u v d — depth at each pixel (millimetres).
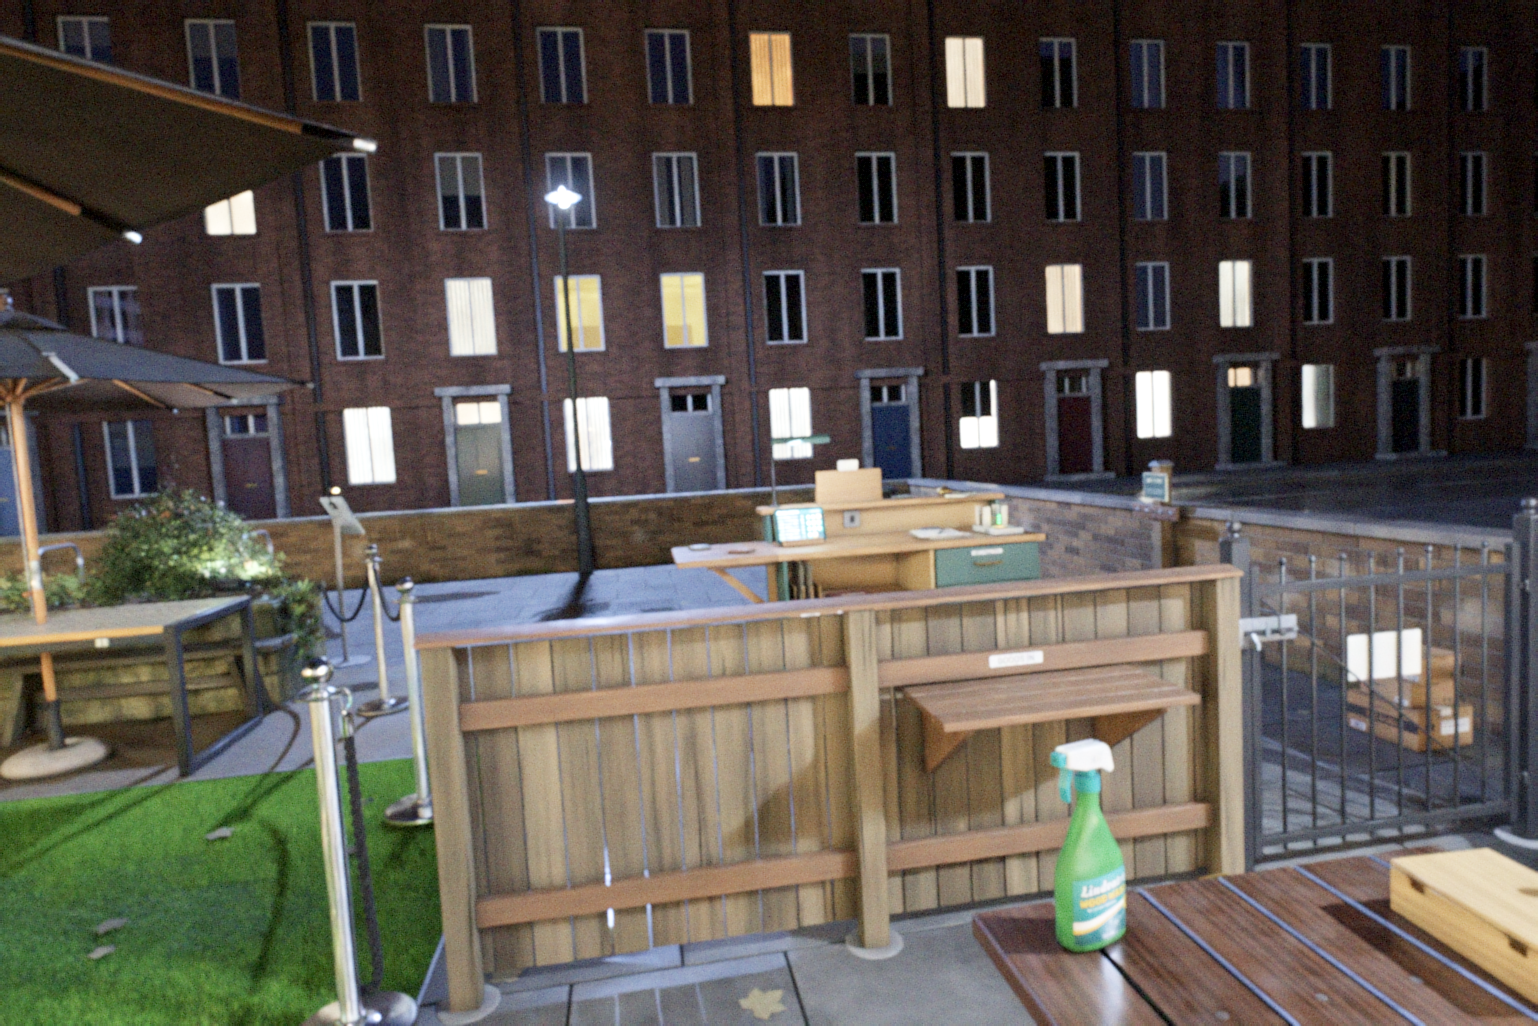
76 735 4952
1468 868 1148
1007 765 2549
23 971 2576
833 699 2448
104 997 2410
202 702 5260
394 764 4196
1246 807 2643
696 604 8025
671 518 11000
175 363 4266
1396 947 1100
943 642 2492
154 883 3082
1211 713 2606
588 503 10790
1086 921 1119
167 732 4911
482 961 2332
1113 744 2487
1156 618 2599
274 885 3023
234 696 5288
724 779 2410
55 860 3341
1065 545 7393
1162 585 2596
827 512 4515
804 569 4182
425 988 2371
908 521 4591
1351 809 3133
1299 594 4797
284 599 5421
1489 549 3707
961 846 2500
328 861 2119
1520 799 2843
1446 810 2796
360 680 5864
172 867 3202
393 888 2963
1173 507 5656
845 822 2477
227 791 3967
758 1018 2173
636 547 10948
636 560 10964
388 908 2819
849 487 4486
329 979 2450
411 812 3497
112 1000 2417
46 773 4251
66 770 4300
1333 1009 992
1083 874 1117
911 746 2496
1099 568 6864
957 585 4066
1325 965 1072
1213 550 5484
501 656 2289
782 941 2504
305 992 2404
